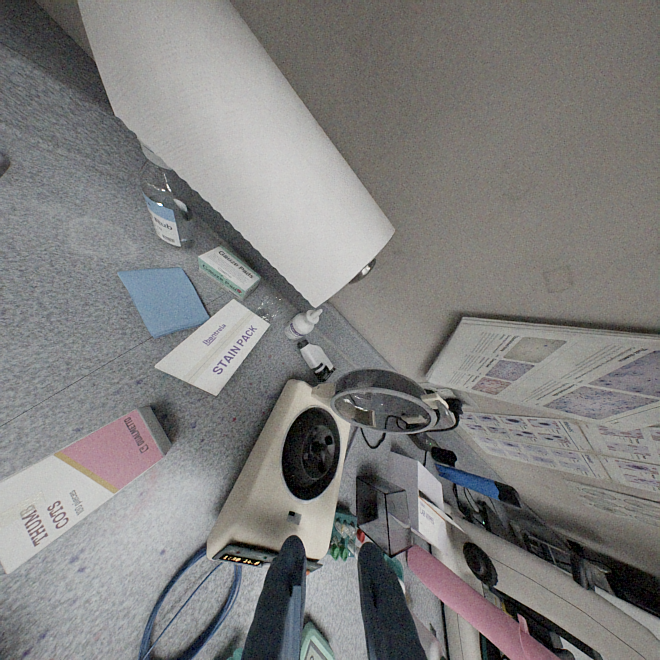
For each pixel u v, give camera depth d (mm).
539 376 249
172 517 178
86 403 174
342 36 140
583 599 259
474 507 567
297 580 127
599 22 99
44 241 202
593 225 148
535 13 105
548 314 207
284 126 113
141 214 284
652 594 552
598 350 194
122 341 208
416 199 189
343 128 177
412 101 147
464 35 118
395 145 169
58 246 207
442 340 305
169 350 233
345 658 217
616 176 128
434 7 117
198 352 169
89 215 239
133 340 215
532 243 172
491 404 361
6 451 140
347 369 450
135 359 209
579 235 155
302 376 352
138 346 216
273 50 162
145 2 91
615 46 101
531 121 129
